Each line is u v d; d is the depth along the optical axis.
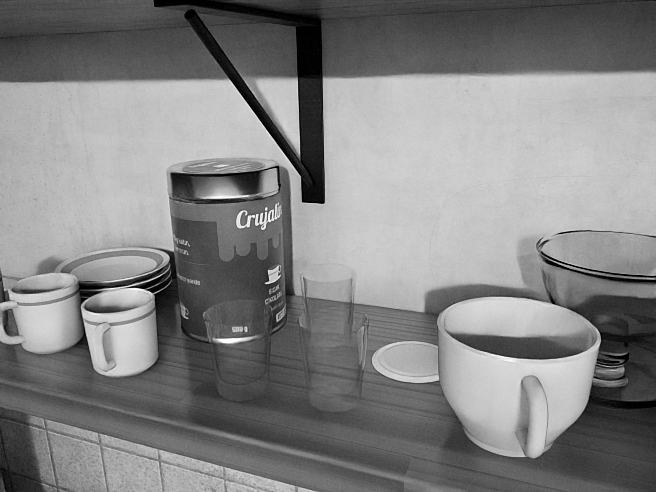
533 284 0.523
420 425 0.387
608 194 0.478
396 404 0.412
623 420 0.388
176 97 0.610
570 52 0.460
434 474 0.340
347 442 0.371
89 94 0.652
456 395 0.348
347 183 0.564
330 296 0.606
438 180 0.529
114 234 0.696
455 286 0.551
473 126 0.504
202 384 0.444
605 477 0.335
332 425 0.390
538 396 0.297
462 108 0.503
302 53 0.538
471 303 0.398
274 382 0.445
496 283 0.535
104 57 0.630
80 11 0.414
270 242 0.504
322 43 0.534
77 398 0.431
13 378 0.460
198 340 0.515
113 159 0.665
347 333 0.525
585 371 0.326
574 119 0.472
